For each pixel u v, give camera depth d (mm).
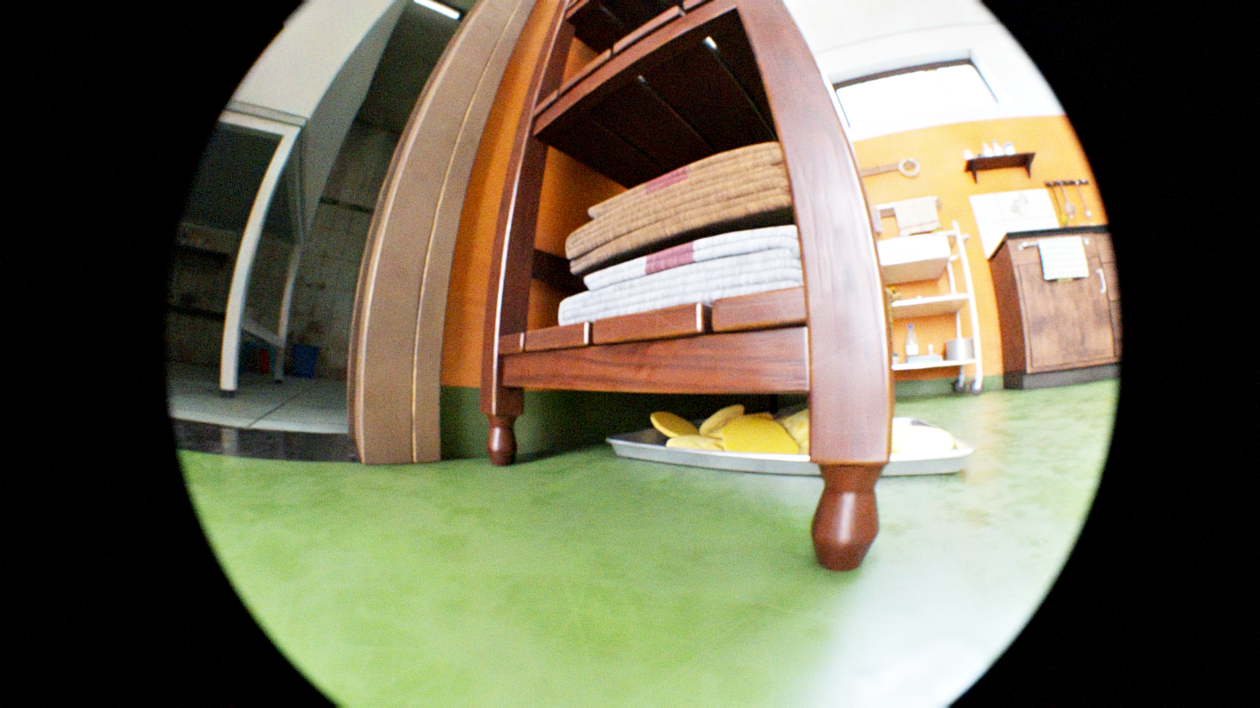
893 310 1434
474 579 123
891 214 1687
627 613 111
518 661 75
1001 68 939
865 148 1804
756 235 255
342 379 2435
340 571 92
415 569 118
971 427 413
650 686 69
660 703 61
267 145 497
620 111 401
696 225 301
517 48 441
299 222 947
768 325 168
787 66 162
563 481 314
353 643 55
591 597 123
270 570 64
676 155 502
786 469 324
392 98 2295
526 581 130
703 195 295
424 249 337
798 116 158
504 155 435
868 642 70
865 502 128
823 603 103
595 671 75
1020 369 946
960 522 134
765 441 397
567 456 433
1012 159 1019
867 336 131
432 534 160
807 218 154
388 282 303
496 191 425
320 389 1101
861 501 128
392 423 295
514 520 205
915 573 103
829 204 146
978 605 60
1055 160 817
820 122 149
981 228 1287
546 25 490
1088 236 580
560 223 514
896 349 1652
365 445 267
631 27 501
